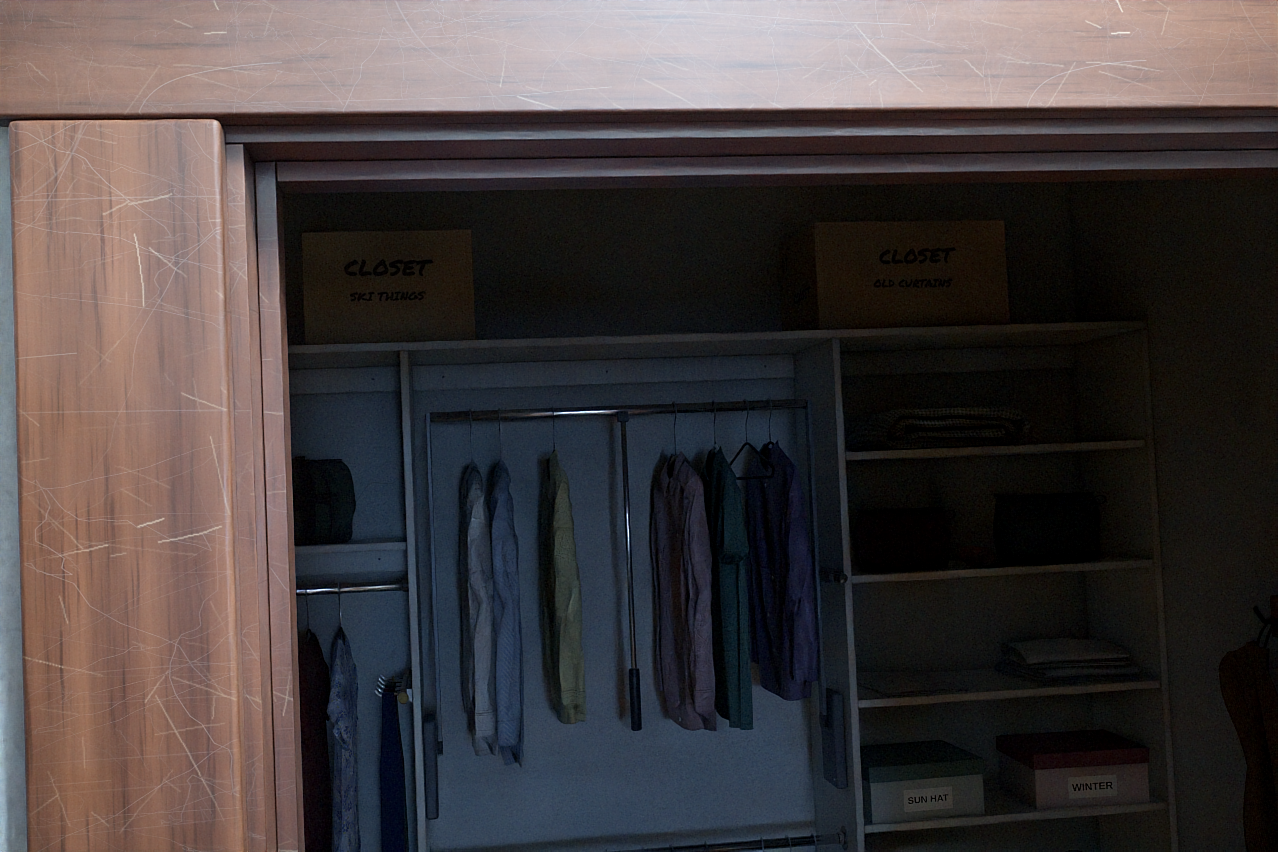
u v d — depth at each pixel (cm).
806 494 376.3
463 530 357.1
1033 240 396.9
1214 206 325.3
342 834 316.3
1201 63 81.5
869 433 358.9
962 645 388.5
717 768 377.7
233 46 74.1
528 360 371.5
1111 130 82.7
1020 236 396.4
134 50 73.4
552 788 371.6
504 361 371.3
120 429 72.4
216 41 74.0
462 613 354.4
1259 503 311.9
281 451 79.4
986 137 82.1
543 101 76.2
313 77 74.6
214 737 72.3
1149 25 81.2
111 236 72.8
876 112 79.0
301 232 369.7
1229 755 327.8
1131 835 372.4
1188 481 341.2
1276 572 306.5
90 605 71.8
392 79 75.2
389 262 336.2
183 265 73.3
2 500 73.4
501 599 320.6
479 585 317.3
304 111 74.5
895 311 352.3
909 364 388.1
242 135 75.9
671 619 355.2
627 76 76.9
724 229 385.0
